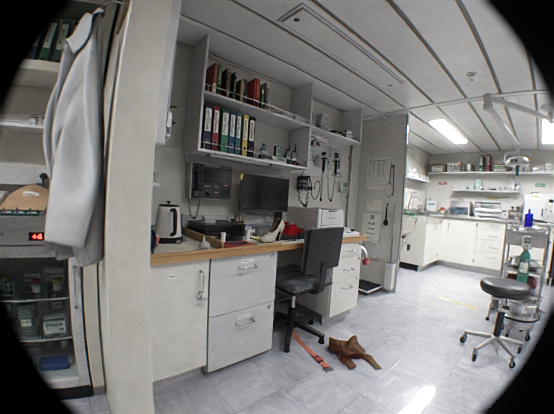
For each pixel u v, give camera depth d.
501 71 1.653
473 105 2.373
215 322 1.355
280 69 2.073
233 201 2.149
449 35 1.389
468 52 1.522
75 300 0.979
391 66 1.875
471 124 2.939
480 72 1.740
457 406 1.118
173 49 0.837
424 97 2.358
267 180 2.149
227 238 1.607
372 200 3.189
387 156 3.052
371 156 3.216
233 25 1.513
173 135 1.795
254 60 1.947
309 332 1.830
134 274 0.742
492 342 1.580
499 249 3.613
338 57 1.785
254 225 2.168
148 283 0.770
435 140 3.887
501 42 1.314
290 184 2.564
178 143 1.823
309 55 1.827
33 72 1.032
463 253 4.023
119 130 0.692
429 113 2.765
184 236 1.698
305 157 2.318
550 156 3.420
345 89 2.372
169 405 1.109
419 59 1.717
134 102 0.711
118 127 0.689
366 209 3.249
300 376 1.419
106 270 0.693
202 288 1.256
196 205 1.941
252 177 2.048
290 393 1.273
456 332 1.950
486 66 1.640
